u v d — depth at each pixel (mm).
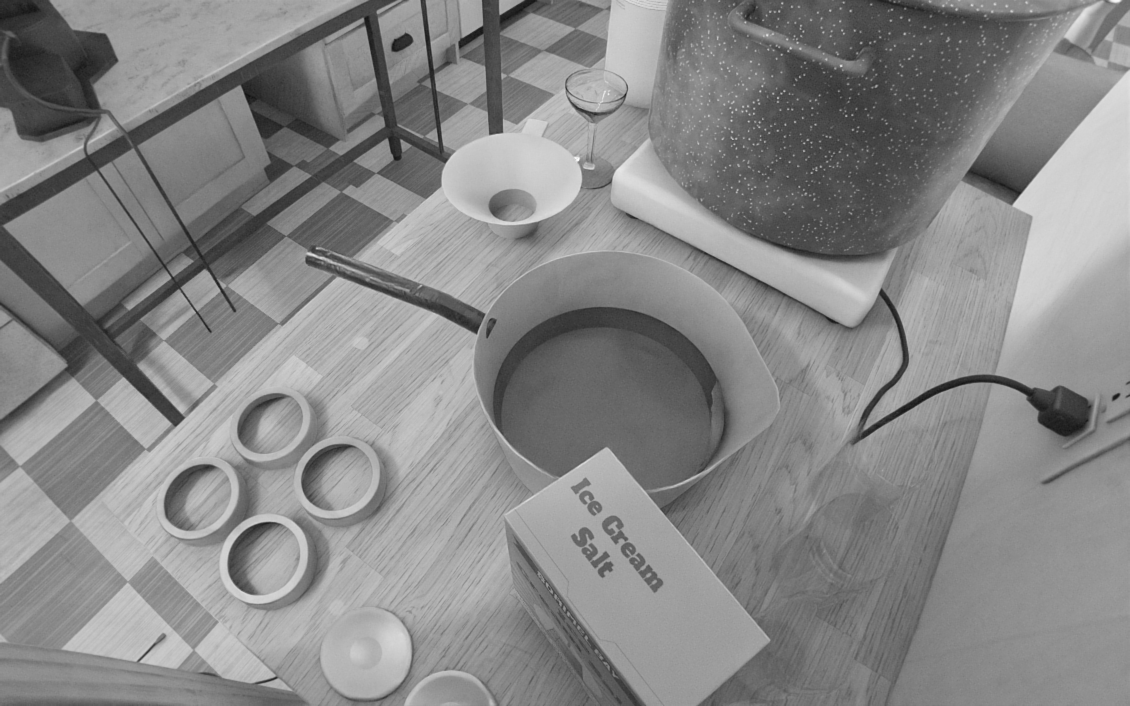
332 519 468
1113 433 339
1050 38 388
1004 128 1236
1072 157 693
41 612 1166
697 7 460
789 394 567
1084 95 1175
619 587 285
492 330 485
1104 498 323
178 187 1548
